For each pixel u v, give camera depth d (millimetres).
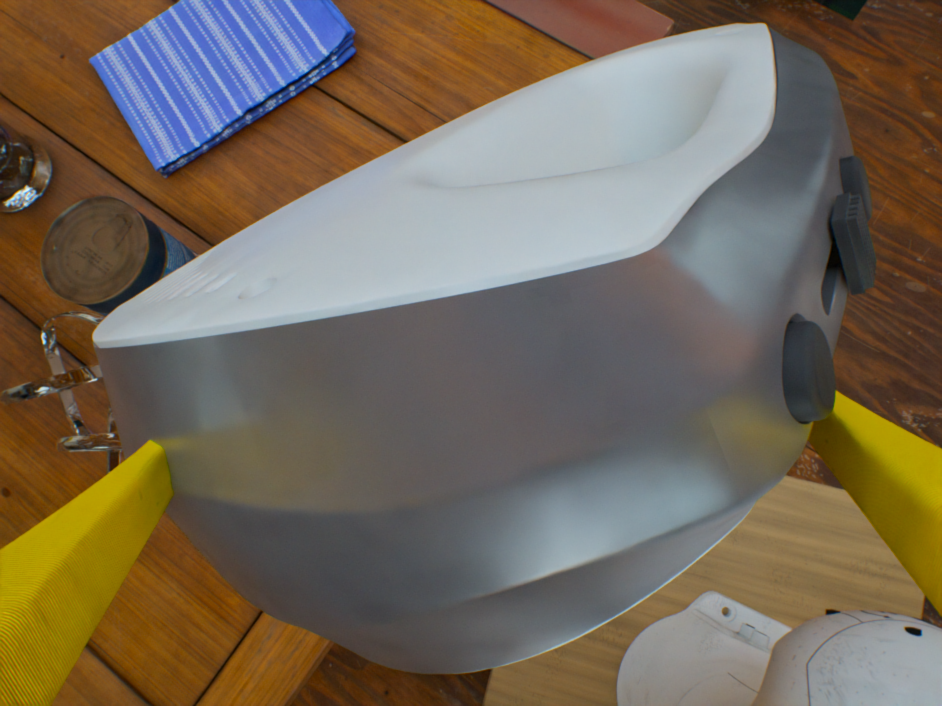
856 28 1405
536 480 74
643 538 77
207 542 110
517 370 75
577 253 77
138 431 107
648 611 603
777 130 121
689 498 75
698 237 82
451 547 81
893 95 1365
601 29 952
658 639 573
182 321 91
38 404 587
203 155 625
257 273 98
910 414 1230
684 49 176
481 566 82
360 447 81
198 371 89
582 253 77
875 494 82
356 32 637
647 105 184
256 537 95
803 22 1419
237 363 85
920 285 1278
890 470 79
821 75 152
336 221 107
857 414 90
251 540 97
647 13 951
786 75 146
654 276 76
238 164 619
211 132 610
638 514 76
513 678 602
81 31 669
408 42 630
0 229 628
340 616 98
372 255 88
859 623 274
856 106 1367
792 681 271
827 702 254
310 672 528
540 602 89
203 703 520
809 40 1408
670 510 76
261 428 86
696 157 103
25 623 69
